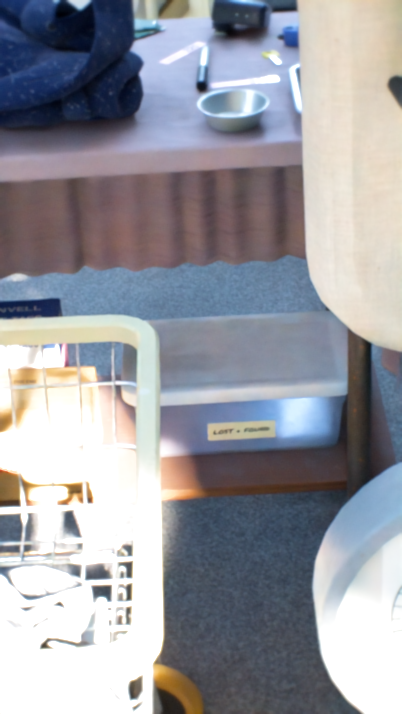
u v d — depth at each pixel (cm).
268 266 315.3
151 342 168.9
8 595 160.7
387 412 267.7
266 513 245.1
